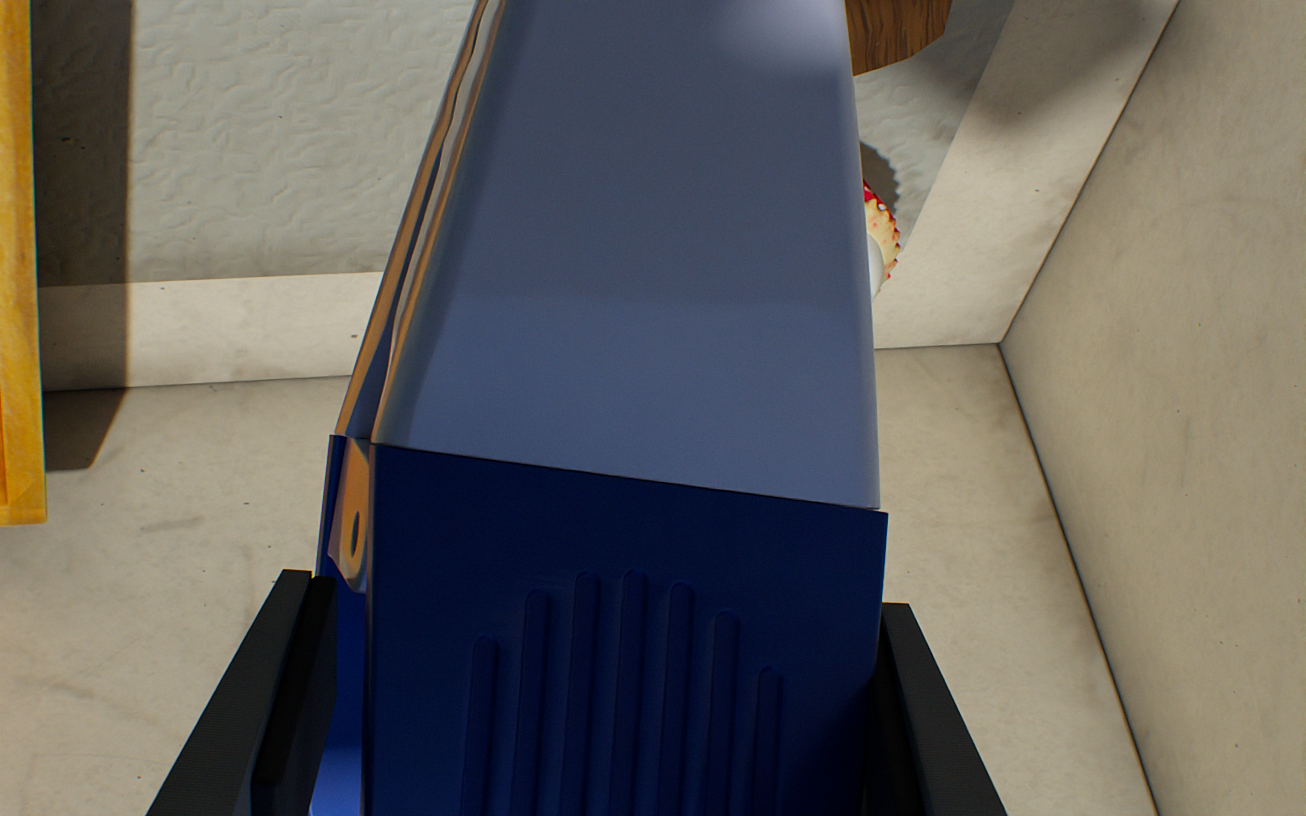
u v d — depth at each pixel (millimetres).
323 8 517
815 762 163
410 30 530
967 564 650
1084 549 654
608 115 166
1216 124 569
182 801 139
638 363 164
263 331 616
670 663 162
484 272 162
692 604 163
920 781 151
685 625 163
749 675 163
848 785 163
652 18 168
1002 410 686
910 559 646
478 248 162
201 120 539
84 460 608
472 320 161
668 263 166
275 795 146
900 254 649
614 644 160
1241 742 571
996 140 614
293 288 603
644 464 164
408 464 160
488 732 157
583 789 158
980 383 690
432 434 160
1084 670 636
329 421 633
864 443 169
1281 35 536
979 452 674
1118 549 633
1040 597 648
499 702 157
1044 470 677
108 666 574
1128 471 626
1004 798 607
